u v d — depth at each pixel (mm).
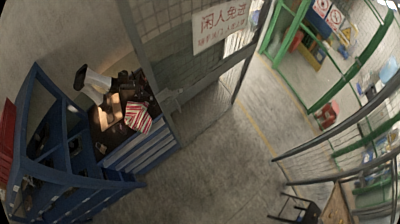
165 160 1699
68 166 448
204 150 1769
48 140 460
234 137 1844
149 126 869
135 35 372
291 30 1620
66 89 631
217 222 1409
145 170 1528
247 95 2105
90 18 510
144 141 996
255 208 1468
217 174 1651
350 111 2071
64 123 544
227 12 566
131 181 1298
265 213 1432
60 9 313
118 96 943
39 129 473
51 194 334
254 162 1711
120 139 829
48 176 264
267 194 1534
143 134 885
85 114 875
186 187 1578
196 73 1695
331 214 557
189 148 1773
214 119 1853
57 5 281
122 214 1358
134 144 854
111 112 877
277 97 2112
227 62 939
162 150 1358
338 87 1235
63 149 460
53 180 296
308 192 1487
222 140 1825
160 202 1484
